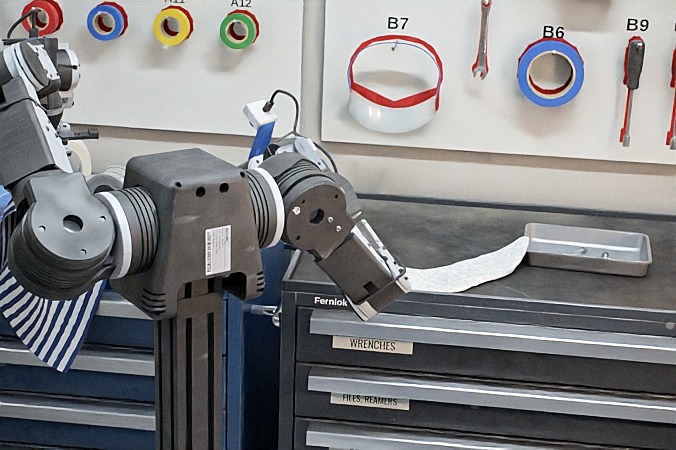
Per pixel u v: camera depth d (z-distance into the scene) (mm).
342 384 1758
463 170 2163
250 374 1894
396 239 1969
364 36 2086
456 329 1711
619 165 2125
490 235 2006
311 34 2114
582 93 2073
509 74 2077
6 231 1691
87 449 1893
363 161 2181
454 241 1971
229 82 2143
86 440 1883
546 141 2109
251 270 1383
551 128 2100
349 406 1807
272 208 1391
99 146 2233
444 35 2068
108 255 1320
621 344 1685
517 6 2037
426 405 1790
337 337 1770
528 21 2043
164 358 1424
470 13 2050
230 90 2148
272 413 2157
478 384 1754
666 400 1730
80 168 2116
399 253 1907
